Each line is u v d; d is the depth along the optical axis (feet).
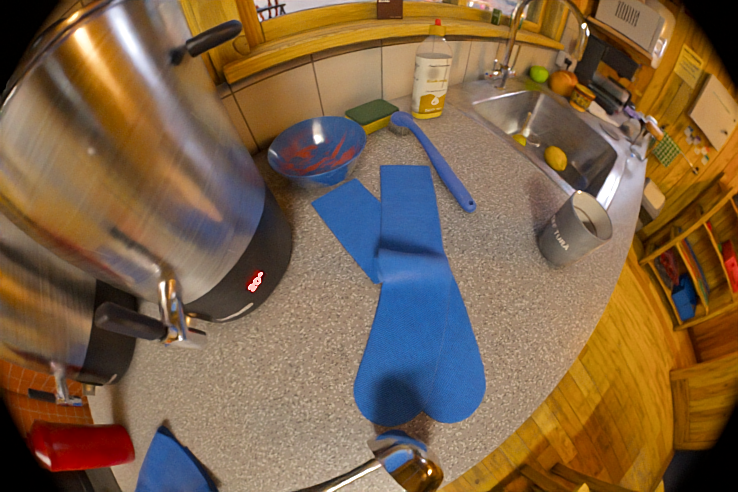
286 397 0.696
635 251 3.895
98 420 0.455
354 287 0.891
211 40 0.249
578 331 0.728
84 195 0.175
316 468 0.562
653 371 2.274
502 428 0.595
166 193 0.333
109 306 0.219
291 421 0.652
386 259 0.773
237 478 0.506
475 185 1.114
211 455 0.544
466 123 1.393
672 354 2.221
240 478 0.508
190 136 0.344
